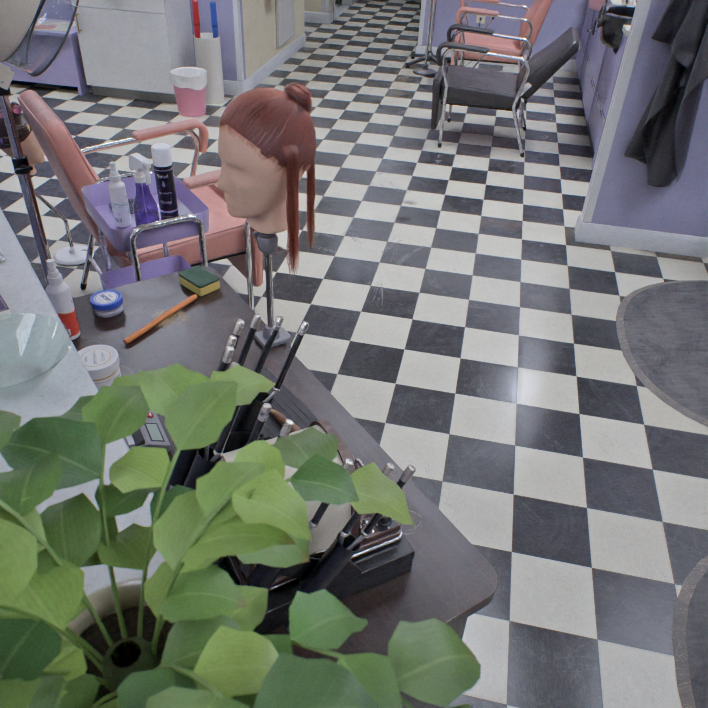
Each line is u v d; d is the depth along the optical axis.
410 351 2.861
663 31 2.989
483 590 1.088
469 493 2.244
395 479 1.271
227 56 5.452
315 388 1.474
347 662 0.401
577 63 6.352
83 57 5.249
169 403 0.525
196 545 0.420
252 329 1.036
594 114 4.868
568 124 5.329
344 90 5.836
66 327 1.553
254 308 3.078
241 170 1.282
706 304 3.230
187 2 5.232
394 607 1.058
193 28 5.380
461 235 3.735
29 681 0.360
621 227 3.639
